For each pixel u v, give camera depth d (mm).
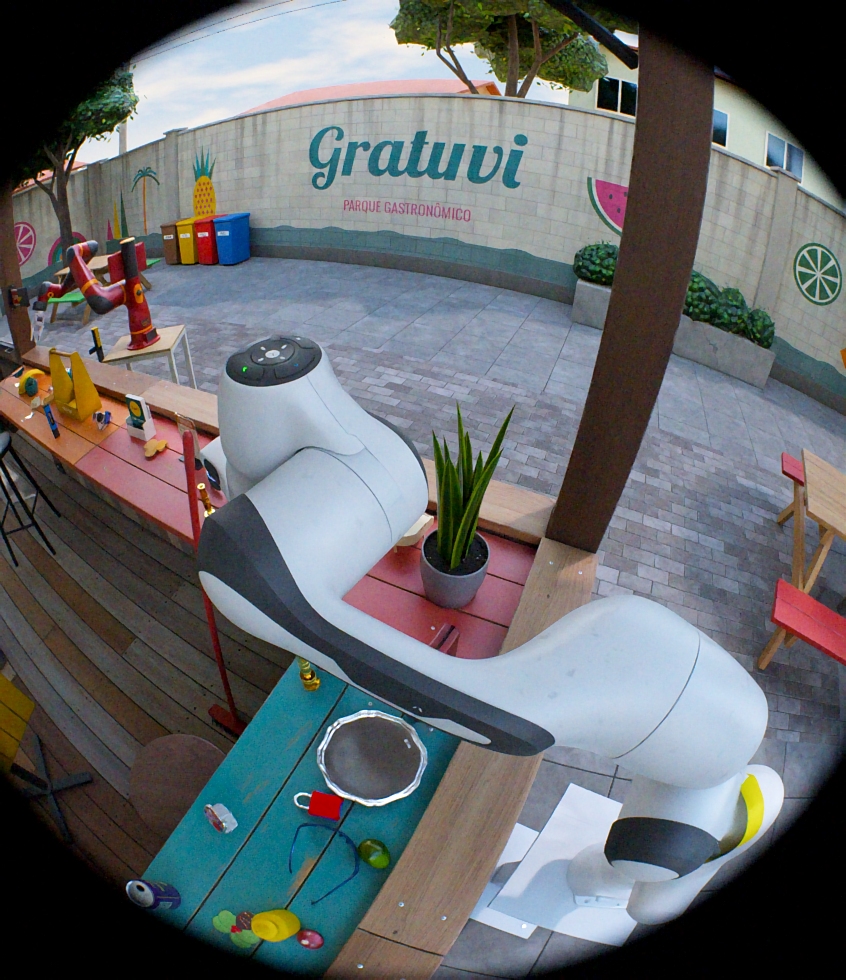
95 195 7325
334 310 4923
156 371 3851
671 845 216
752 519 2672
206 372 3810
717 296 4105
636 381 825
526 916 552
